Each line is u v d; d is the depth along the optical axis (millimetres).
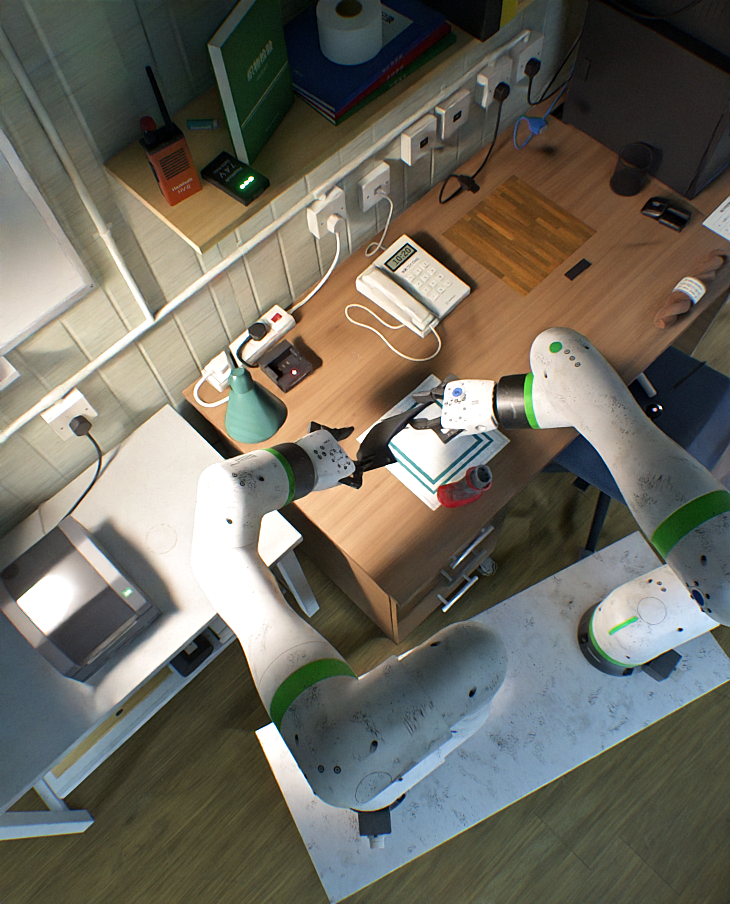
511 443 1735
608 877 2048
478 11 1280
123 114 1227
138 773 2209
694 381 2083
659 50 1735
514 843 2091
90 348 1536
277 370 1824
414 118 1771
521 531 2431
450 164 2055
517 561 2394
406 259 1891
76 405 1566
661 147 1912
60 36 1070
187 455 1765
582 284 1891
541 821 2108
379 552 1652
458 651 989
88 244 1354
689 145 1848
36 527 1715
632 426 1160
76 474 1787
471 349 1835
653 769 2144
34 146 1154
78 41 1093
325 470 1375
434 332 1837
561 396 1238
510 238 1954
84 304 1444
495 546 2416
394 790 1318
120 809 2174
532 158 2054
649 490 1102
